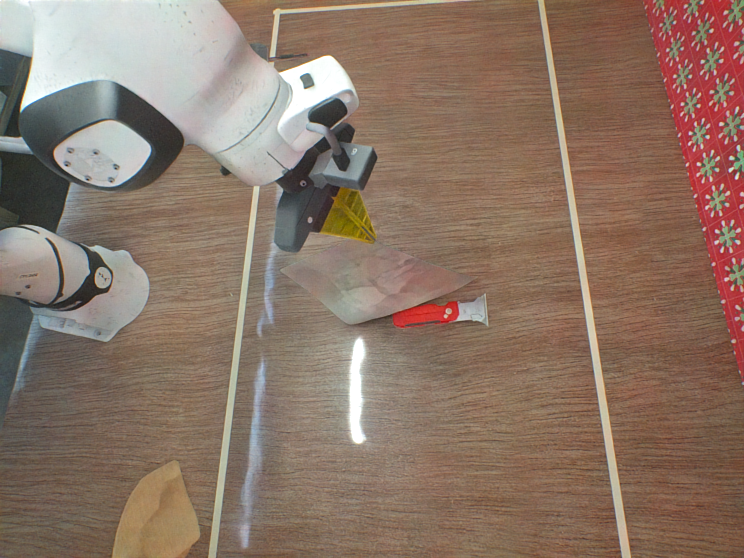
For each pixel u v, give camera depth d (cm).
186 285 79.8
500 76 88.9
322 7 100.0
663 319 69.9
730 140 67.5
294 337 74.6
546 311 72.1
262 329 75.6
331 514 65.0
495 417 67.4
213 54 26.0
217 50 26.1
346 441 68.2
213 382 73.3
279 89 30.7
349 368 72.0
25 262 56.0
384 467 66.5
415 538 63.0
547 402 67.4
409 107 88.4
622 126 82.4
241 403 71.7
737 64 65.9
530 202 78.9
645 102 83.6
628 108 83.6
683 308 70.2
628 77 85.9
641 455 63.8
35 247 58.2
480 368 70.0
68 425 73.2
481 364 70.2
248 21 100.7
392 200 81.7
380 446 67.5
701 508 60.9
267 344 74.7
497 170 81.7
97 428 72.6
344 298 66.6
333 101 31.3
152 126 27.5
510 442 66.0
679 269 72.4
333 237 80.3
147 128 27.4
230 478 68.0
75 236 85.6
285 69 94.8
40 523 68.4
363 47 94.9
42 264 58.7
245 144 30.6
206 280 79.7
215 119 28.8
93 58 24.4
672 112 82.2
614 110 83.7
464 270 75.8
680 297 70.8
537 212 78.1
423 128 86.4
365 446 67.7
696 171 75.6
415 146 85.2
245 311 77.0
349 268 58.9
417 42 93.9
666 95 83.7
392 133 86.7
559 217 77.4
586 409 66.6
